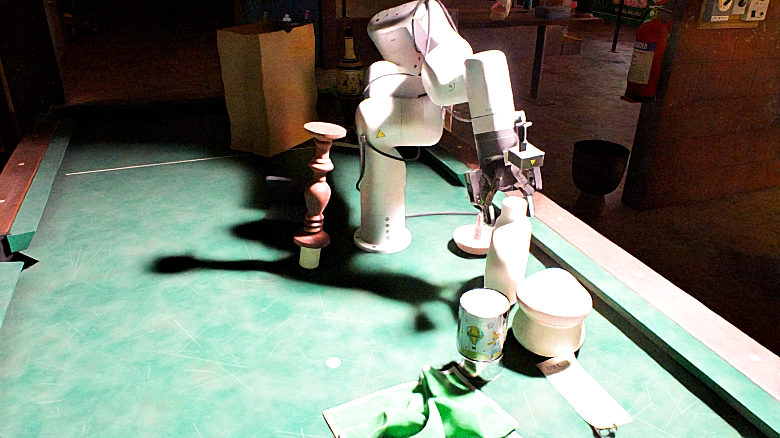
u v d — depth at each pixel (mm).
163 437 764
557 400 838
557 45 7184
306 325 989
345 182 1550
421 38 1240
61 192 1465
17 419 785
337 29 6138
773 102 3193
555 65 6706
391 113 1100
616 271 1084
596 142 3160
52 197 1437
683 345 892
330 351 929
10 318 989
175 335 958
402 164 1168
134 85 5564
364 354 923
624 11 9762
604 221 3070
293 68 1708
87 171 1594
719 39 2853
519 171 1007
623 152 3073
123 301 1042
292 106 1743
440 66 1040
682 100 2941
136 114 2049
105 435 764
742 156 3294
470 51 1178
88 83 5621
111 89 5418
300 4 5909
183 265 1157
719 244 2859
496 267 966
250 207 1403
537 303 885
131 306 1029
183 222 1326
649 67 2787
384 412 775
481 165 1004
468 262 1186
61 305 1027
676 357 901
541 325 898
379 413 782
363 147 1122
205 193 1473
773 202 3328
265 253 1205
